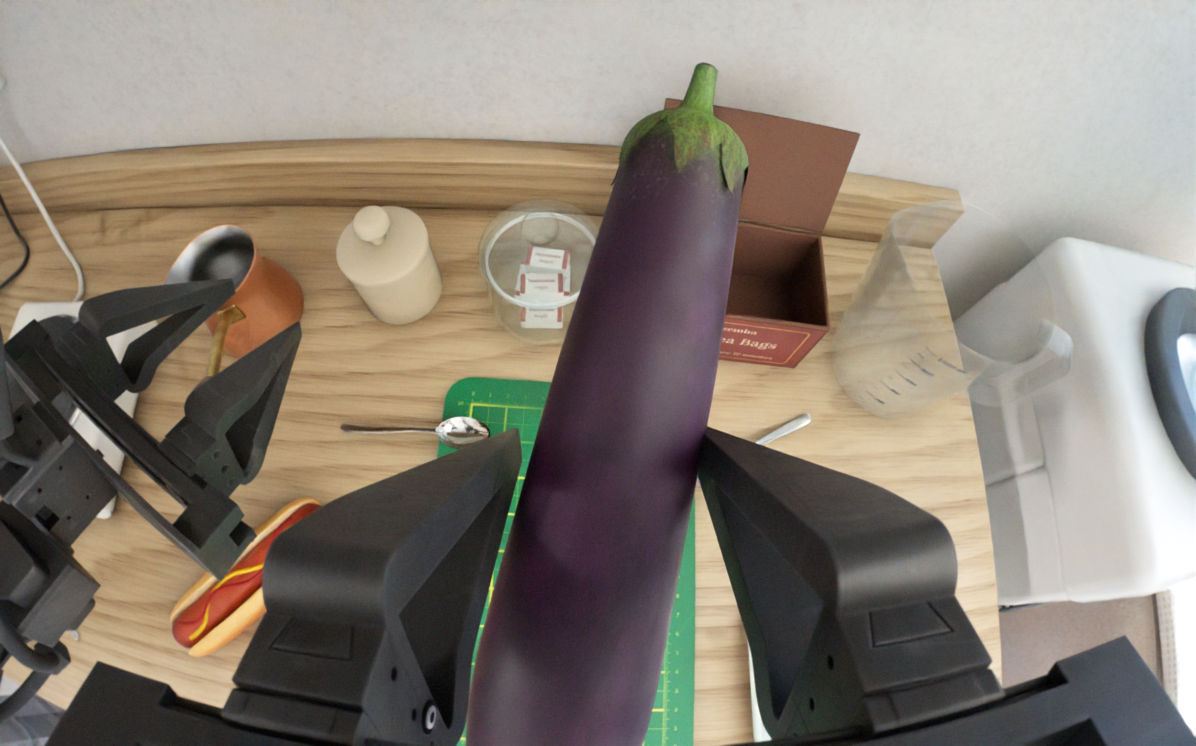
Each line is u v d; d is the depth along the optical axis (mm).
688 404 122
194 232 444
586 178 434
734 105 390
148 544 322
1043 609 841
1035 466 419
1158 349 334
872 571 66
